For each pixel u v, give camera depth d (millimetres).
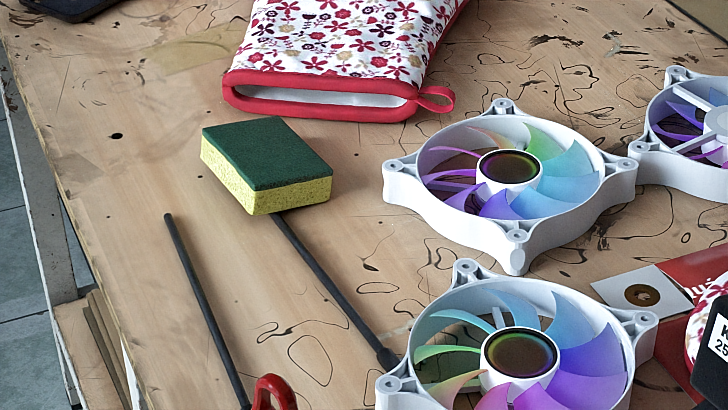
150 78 997
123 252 826
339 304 773
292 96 956
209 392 723
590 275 796
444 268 805
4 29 1066
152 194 876
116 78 999
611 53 1010
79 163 907
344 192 872
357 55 944
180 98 973
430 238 830
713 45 1016
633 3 1074
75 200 872
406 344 751
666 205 851
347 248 823
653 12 1061
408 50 951
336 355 745
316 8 1004
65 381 1894
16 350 2023
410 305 778
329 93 960
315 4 1006
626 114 940
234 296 789
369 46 954
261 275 804
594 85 973
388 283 795
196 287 787
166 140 928
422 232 835
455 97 921
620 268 801
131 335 763
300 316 773
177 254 823
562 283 791
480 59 1008
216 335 751
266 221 848
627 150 903
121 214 858
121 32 1057
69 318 1773
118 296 792
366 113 930
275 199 840
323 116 937
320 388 724
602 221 839
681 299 774
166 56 1023
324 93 960
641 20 1051
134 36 1051
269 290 792
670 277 791
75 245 2232
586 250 816
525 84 977
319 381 728
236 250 825
